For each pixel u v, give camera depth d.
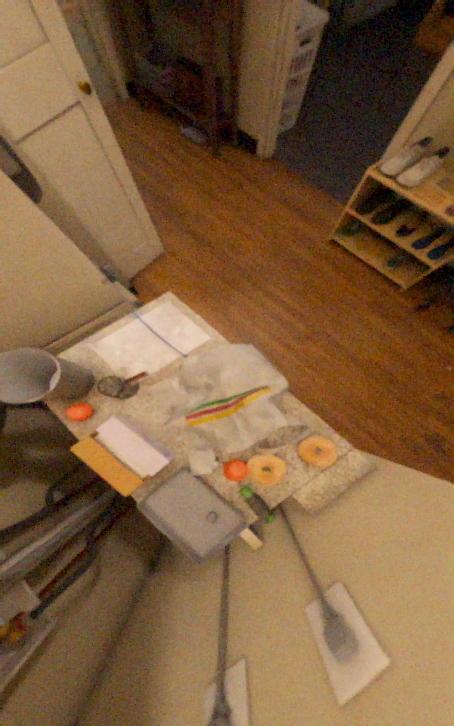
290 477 0.559
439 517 0.358
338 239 1.699
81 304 0.636
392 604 0.292
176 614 0.515
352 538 0.419
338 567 0.383
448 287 1.419
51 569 0.580
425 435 1.450
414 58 2.198
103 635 0.548
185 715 0.319
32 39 0.684
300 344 1.588
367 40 2.260
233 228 1.799
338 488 0.552
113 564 0.713
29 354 0.505
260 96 1.605
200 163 1.943
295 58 1.560
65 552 0.638
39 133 0.833
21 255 0.440
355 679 0.247
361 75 2.147
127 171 1.138
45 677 0.431
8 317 0.541
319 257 1.736
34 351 0.490
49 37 0.699
